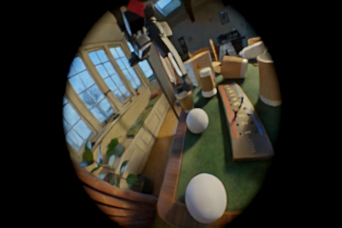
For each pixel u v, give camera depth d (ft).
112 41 4.045
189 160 0.535
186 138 0.708
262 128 0.313
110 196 1.066
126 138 3.923
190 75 1.495
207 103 0.908
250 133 0.353
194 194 0.237
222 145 0.473
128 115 4.775
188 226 0.233
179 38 9.198
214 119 0.678
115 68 4.418
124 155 2.739
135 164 3.139
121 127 4.162
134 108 5.332
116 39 4.213
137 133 3.589
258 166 0.248
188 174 0.462
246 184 0.238
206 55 1.165
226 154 0.415
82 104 2.457
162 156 3.530
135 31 0.565
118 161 2.637
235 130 0.433
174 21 8.121
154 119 5.104
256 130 0.335
